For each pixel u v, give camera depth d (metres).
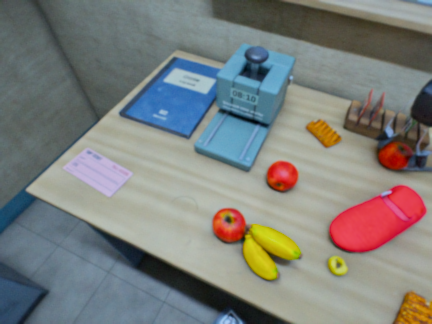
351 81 0.741
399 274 0.487
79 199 0.550
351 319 0.440
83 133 1.501
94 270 1.172
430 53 0.612
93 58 1.143
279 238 0.438
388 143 0.618
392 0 0.593
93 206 0.542
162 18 0.842
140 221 0.527
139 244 0.499
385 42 0.633
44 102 1.212
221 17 0.757
